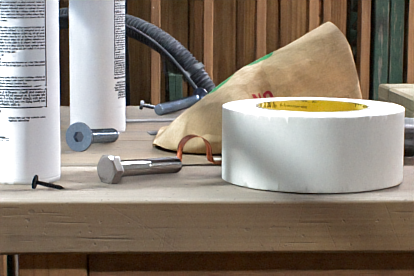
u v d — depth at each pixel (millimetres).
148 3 3215
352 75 987
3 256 2457
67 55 2945
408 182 845
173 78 2436
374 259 824
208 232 781
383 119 807
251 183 814
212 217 779
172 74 2441
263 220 781
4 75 817
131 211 776
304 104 891
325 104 889
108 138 1019
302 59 972
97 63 1076
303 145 794
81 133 985
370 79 2466
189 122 959
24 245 776
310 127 791
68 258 808
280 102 884
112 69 1081
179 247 781
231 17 3231
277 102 883
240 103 868
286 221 782
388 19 2420
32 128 822
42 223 775
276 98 904
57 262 808
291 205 781
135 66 3236
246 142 814
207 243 782
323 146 793
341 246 786
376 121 803
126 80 2960
